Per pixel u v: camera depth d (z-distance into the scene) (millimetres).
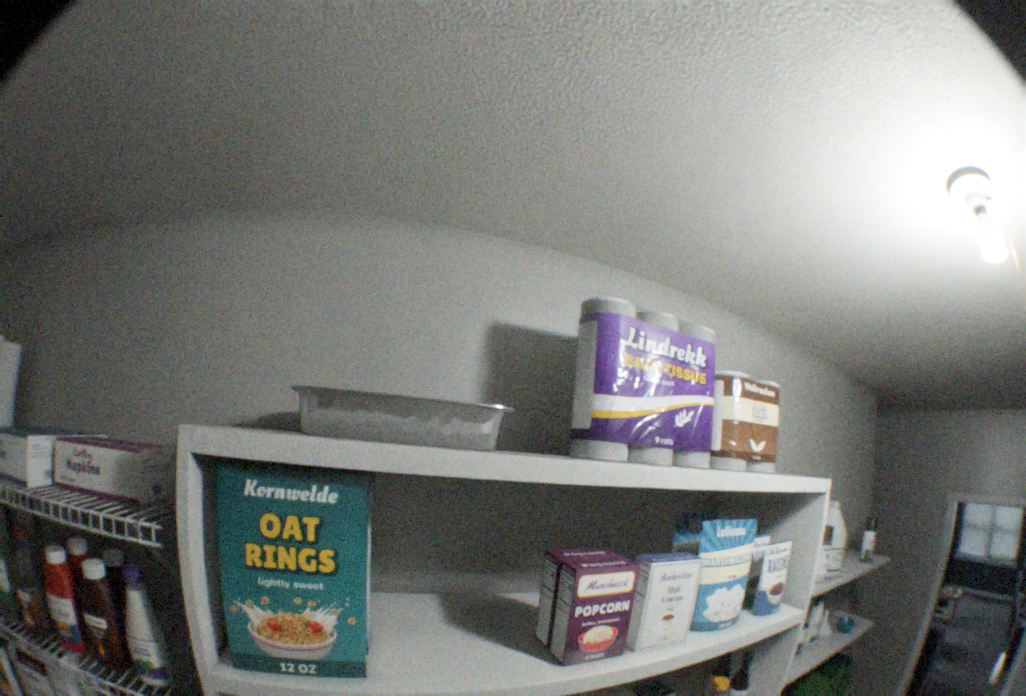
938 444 1521
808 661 1033
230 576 388
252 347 691
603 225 752
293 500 421
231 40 206
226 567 386
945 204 275
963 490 1292
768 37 195
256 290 686
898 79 133
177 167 439
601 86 367
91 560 349
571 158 543
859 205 422
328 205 701
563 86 378
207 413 662
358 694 417
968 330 585
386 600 736
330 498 438
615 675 537
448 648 578
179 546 346
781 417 1191
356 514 450
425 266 803
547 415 900
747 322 1126
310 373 735
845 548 1437
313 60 297
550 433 904
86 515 539
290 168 547
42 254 413
